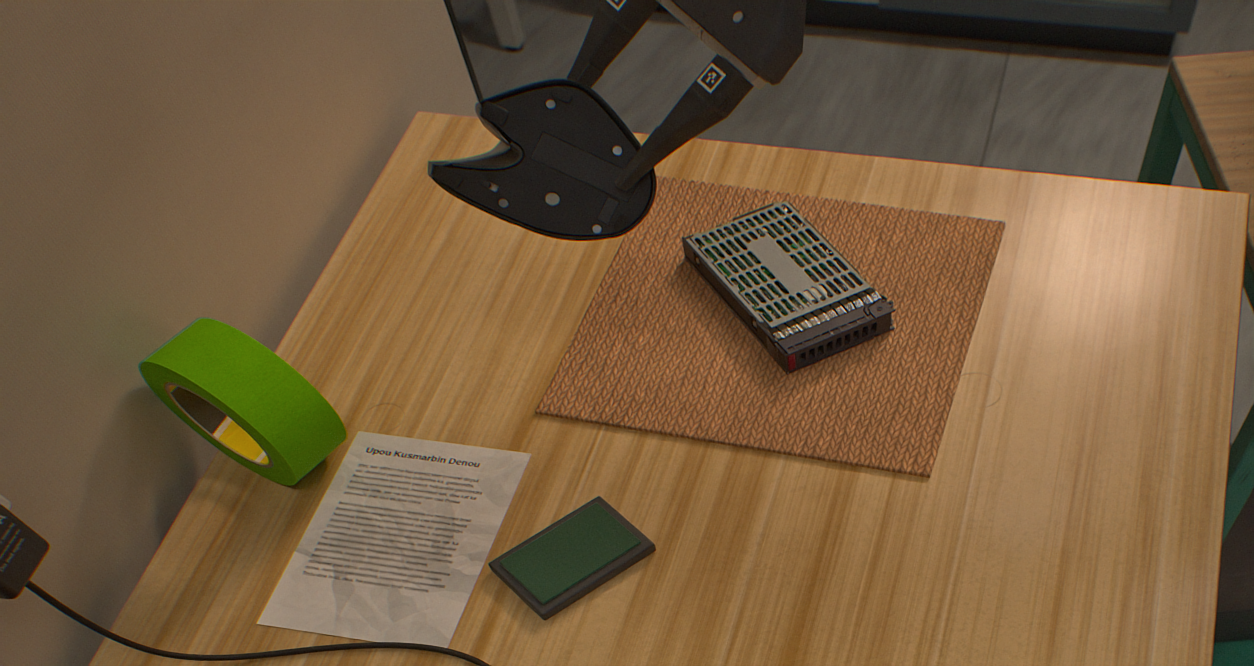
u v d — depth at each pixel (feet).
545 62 8.060
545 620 2.538
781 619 2.523
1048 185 3.143
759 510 2.661
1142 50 7.889
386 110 3.303
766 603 2.543
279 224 2.940
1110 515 2.628
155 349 2.603
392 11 3.236
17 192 2.175
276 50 2.800
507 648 2.508
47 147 2.220
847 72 7.917
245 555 2.642
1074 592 2.535
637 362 2.865
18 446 2.291
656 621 2.529
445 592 2.577
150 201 2.502
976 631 2.496
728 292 2.873
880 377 2.821
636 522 2.655
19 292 2.223
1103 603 2.520
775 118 7.712
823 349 2.822
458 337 2.940
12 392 2.252
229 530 2.676
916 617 2.516
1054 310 2.927
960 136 7.577
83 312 2.383
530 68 8.033
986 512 2.641
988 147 7.520
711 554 2.608
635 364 2.862
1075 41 7.917
